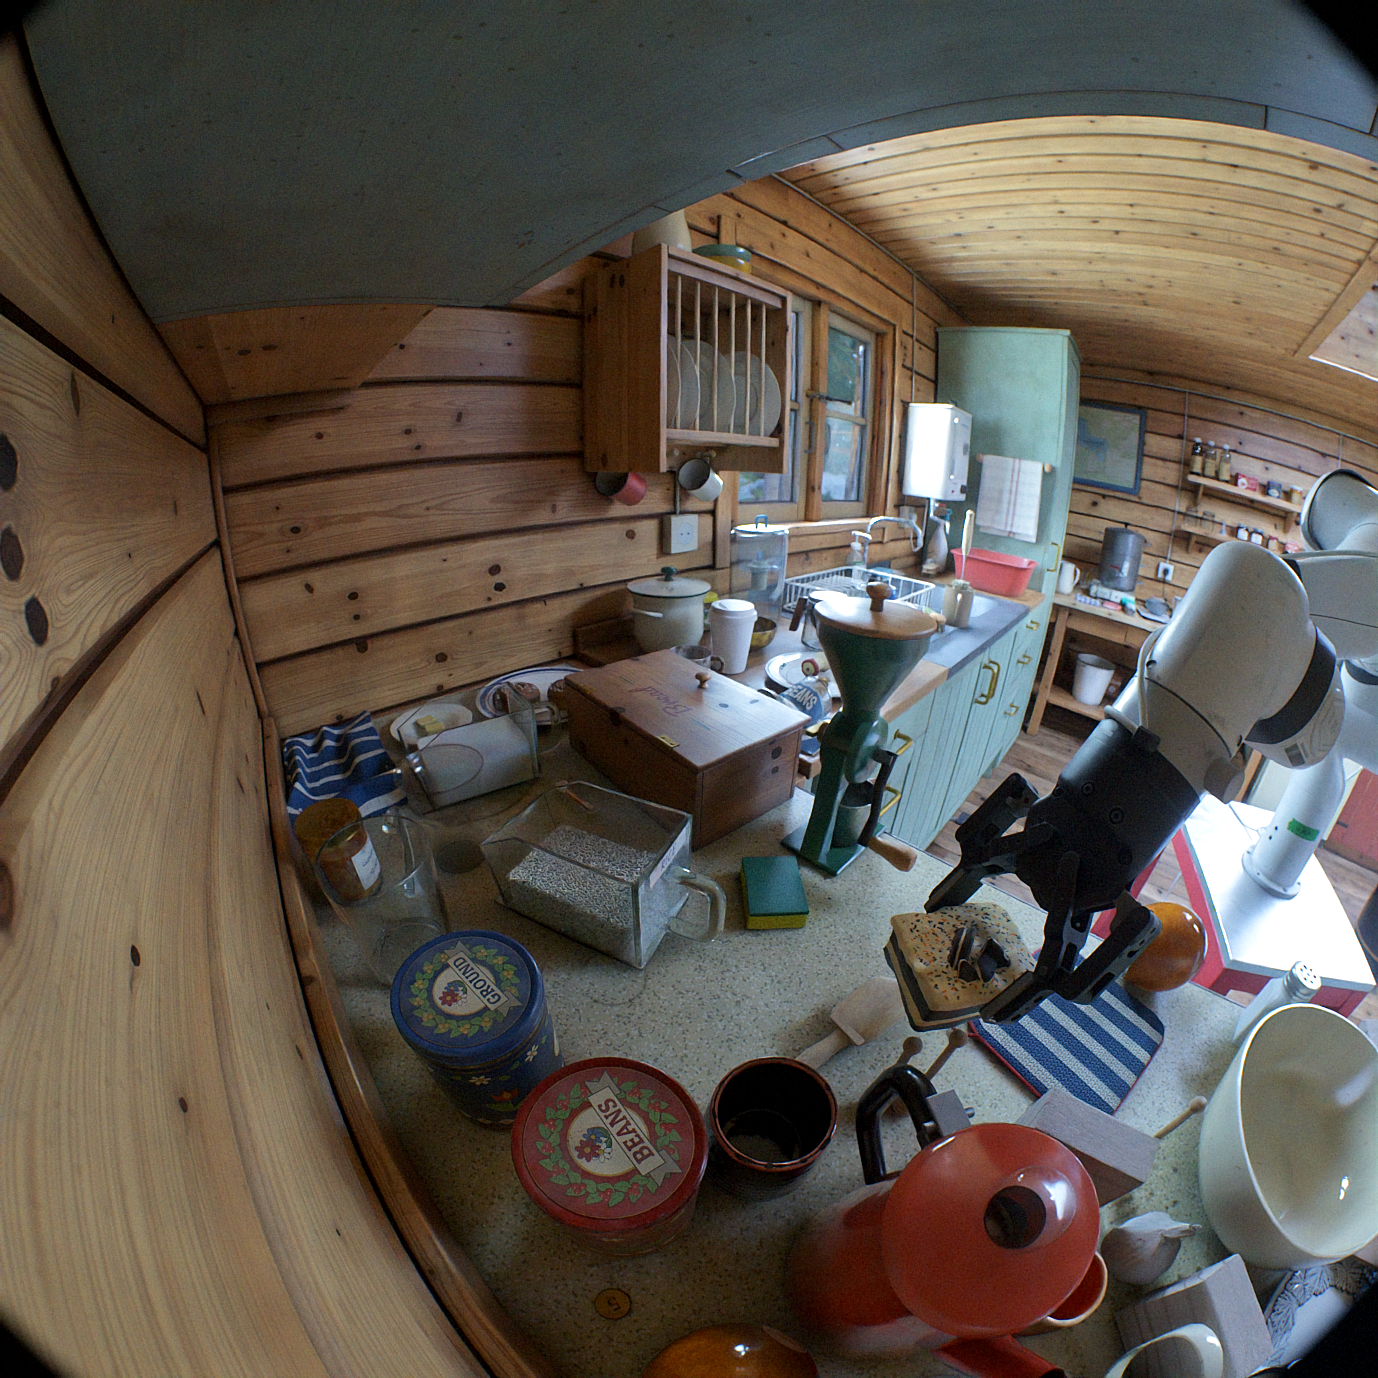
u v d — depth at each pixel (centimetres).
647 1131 19.4
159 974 10.9
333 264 22.6
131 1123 5.2
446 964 28.1
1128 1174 13.5
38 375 7.5
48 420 8.9
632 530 111.3
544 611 103.0
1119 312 132.3
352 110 9.5
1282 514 148.4
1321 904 33.9
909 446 176.0
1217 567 17.8
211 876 22.4
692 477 116.3
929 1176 13.2
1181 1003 29.1
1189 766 17.3
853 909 47.7
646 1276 18.4
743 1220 21.9
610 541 108.4
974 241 118.3
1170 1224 10.5
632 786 63.9
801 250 116.2
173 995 11.2
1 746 6.1
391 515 77.0
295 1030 23.6
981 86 8.2
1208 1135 14.3
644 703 64.9
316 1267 7.7
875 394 167.0
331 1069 24.7
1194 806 17.8
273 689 71.2
